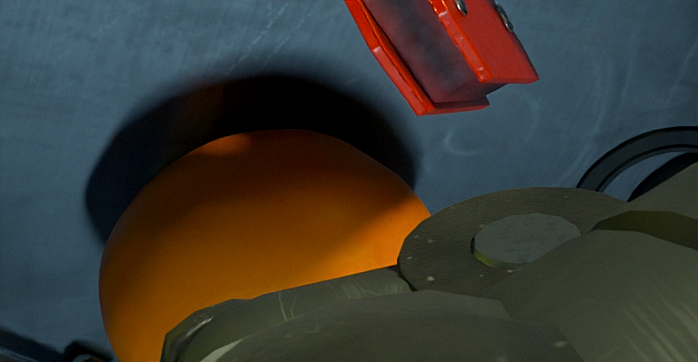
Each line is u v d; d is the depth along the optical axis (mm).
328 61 339
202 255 315
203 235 316
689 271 65
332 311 66
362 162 329
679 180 73
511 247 123
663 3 345
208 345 121
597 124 364
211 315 129
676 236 69
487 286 119
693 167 76
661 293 64
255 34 330
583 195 130
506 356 61
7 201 348
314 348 62
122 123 339
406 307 66
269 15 328
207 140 347
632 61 354
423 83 247
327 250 314
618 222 73
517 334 63
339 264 315
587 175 373
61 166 344
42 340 377
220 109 342
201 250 315
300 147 325
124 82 332
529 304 67
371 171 329
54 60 326
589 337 63
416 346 61
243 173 320
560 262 70
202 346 121
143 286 322
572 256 70
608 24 346
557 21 343
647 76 358
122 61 329
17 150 339
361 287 123
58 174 345
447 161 363
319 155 324
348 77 342
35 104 332
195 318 129
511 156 366
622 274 66
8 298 366
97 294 371
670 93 362
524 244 124
